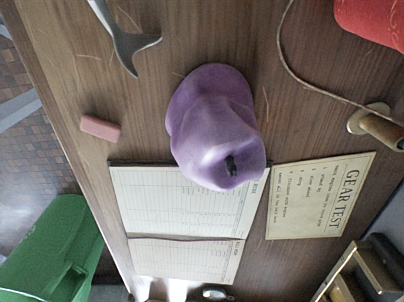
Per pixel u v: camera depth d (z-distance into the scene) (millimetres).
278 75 209
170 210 338
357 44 186
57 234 1351
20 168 1576
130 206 347
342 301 339
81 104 259
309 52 194
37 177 1609
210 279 453
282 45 194
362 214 299
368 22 132
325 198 290
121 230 408
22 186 1699
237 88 194
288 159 264
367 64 194
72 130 284
